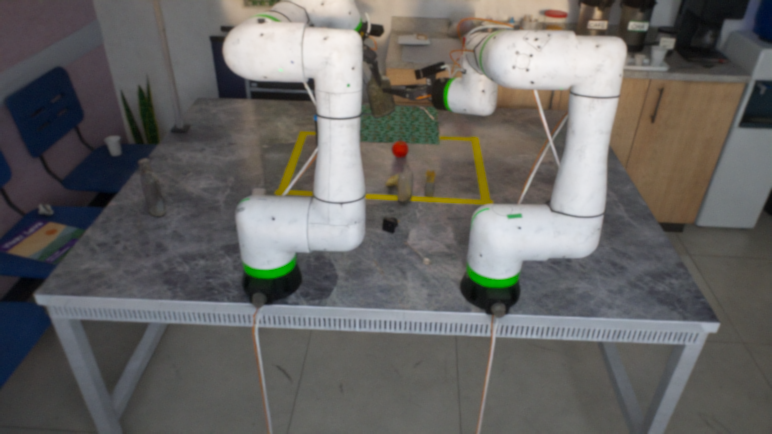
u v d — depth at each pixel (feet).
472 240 4.542
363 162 6.764
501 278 4.552
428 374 7.255
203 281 4.919
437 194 6.198
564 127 7.712
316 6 5.113
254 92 9.436
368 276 5.023
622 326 4.588
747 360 7.563
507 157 6.951
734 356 7.618
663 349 7.697
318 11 5.130
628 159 9.070
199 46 10.026
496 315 4.487
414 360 7.443
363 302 4.743
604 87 3.979
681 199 9.408
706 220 9.985
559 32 3.944
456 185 6.366
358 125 4.222
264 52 3.884
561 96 8.558
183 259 5.164
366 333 7.827
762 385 7.217
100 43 9.920
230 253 5.253
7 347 5.613
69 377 7.084
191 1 9.608
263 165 6.650
